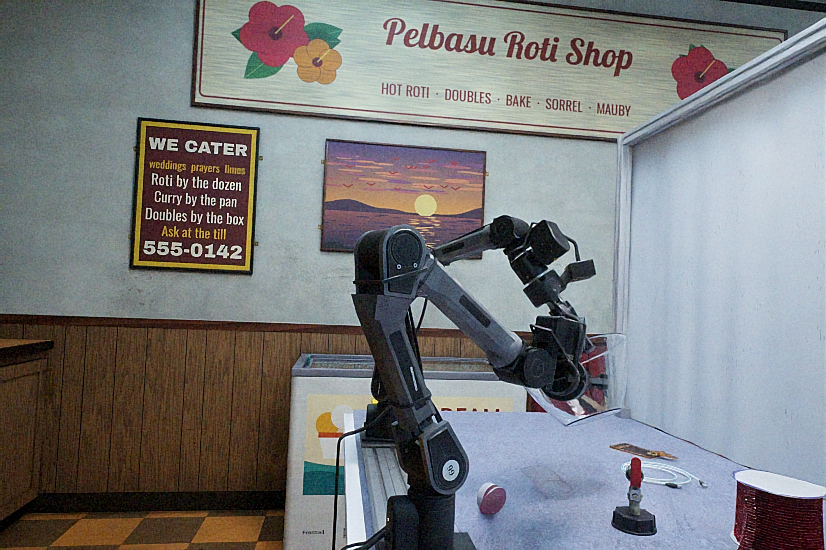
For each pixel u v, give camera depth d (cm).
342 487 241.2
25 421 266.5
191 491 295.0
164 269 294.4
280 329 303.3
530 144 326.3
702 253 158.0
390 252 64.8
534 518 98.0
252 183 302.4
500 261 321.8
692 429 160.1
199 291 298.3
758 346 136.4
